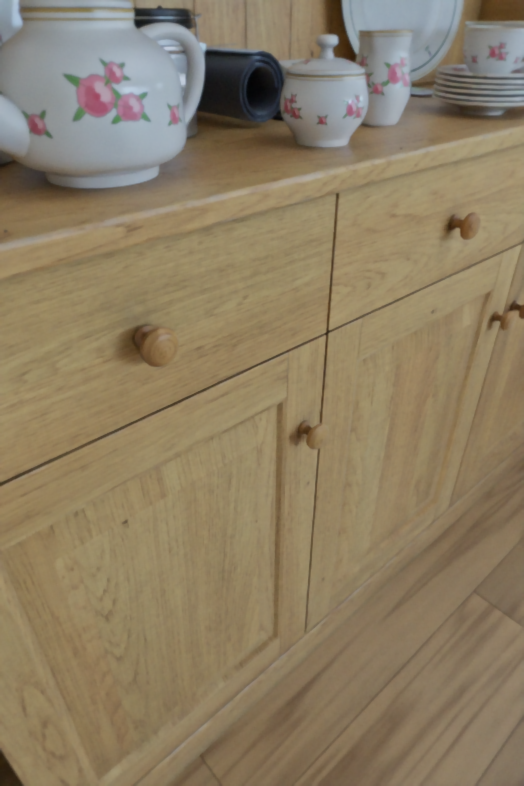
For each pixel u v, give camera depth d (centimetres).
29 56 37.3
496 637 106.1
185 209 40.6
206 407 53.8
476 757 88.9
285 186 46.3
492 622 108.7
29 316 37.6
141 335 44.1
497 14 115.8
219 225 45.1
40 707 56.7
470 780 86.2
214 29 79.9
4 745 55.5
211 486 60.1
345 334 64.5
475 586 115.5
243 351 53.8
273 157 53.2
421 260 68.7
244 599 76.6
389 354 74.9
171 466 55.2
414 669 100.8
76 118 38.4
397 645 104.7
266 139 60.9
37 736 58.5
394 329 71.7
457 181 66.4
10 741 55.8
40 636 53.2
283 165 50.4
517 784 85.8
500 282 87.8
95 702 63.5
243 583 74.4
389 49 63.2
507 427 125.9
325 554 88.1
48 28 38.0
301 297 56.2
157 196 41.7
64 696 59.9
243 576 73.5
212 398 53.8
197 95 50.9
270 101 67.7
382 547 105.1
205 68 66.8
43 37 37.7
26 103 38.3
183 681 75.1
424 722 93.3
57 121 38.5
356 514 89.8
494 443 125.0
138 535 55.4
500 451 130.3
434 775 86.8
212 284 47.4
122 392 45.9
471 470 122.7
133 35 40.0
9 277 34.2
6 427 40.1
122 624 60.1
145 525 55.5
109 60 37.7
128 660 63.9
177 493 56.7
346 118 54.6
